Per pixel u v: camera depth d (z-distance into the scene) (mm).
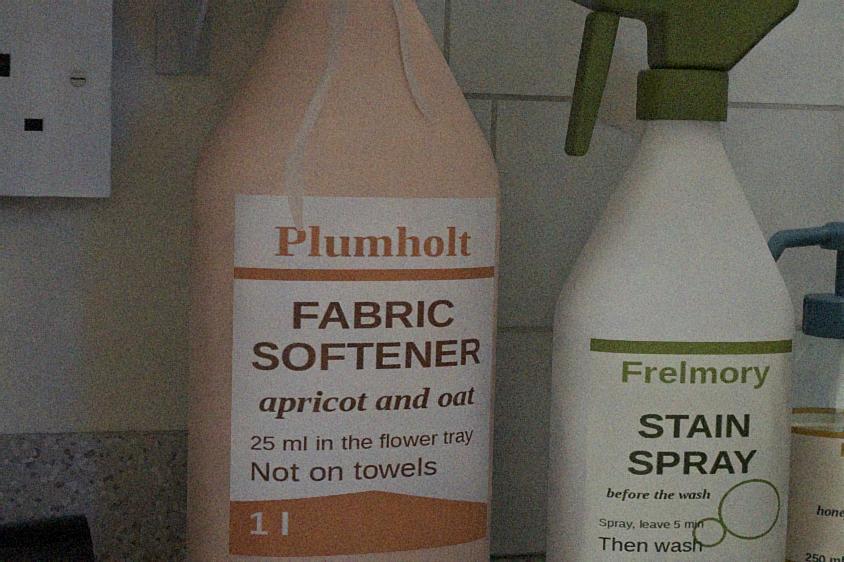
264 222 581
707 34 600
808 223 764
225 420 591
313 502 591
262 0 693
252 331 585
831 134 763
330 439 591
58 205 677
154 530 684
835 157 765
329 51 587
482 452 622
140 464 680
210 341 593
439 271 601
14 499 667
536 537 741
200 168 600
